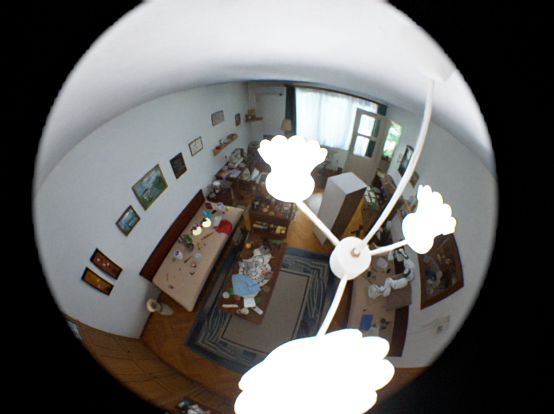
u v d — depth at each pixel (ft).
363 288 4.994
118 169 3.563
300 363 0.471
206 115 7.713
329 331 4.916
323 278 7.155
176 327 4.922
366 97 8.427
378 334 3.117
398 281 3.386
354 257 0.944
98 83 0.237
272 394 0.210
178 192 7.251
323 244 8.552
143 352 2.452
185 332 4.820
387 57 0.393
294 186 1.356
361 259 0.929
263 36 0.565
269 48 0.877
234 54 1.014
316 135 12.181
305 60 1.332
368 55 0.527
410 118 4.905
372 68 0.829
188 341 4.438
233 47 0.767
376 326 3.325
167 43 0.340
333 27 0.302
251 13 0.250
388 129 8.563
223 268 7.833
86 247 2.198
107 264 3.059
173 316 5.377
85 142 1.807
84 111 0.394
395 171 7.424
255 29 0.441
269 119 13.062
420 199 0.794
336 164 13.768
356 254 0.941
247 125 13.319
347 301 5.453
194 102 6.388
